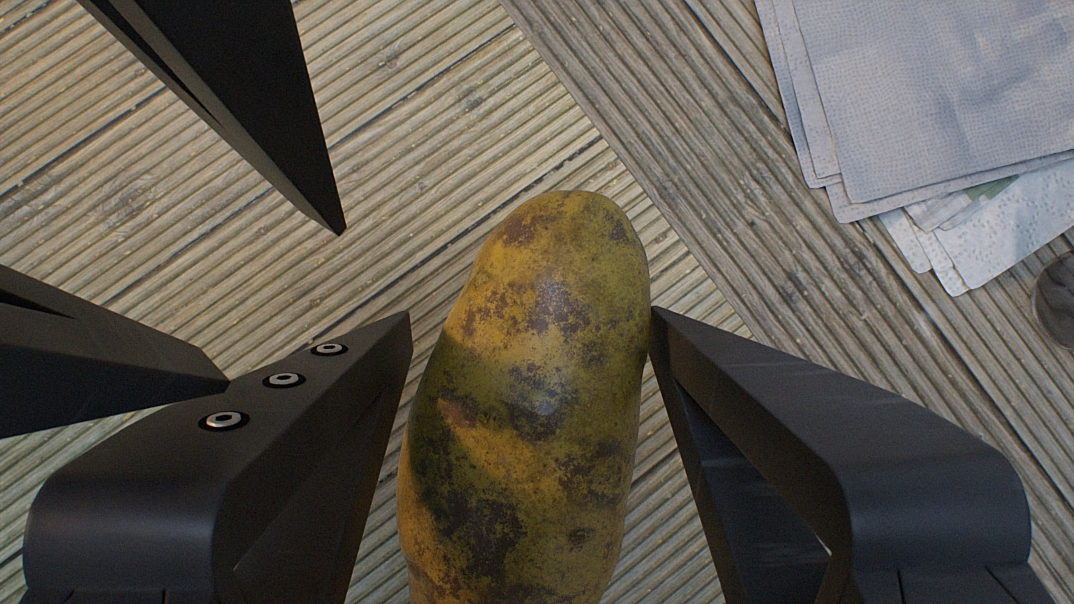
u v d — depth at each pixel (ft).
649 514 0.807
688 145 0.857
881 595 0.226
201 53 0.194
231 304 0.801
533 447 0.407
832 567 0.246
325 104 0.835
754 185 0.857
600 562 0.435
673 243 0.845
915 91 0.830
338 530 0.356
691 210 0.848
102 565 0.225
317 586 0.335
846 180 0.839
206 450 0.259
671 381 0.433
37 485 0.763
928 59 0.833
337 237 0.818
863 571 0.234
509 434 0.407
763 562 0.345
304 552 0.347
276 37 0.212
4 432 0.201
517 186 0.840
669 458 0.816
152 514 0.228
